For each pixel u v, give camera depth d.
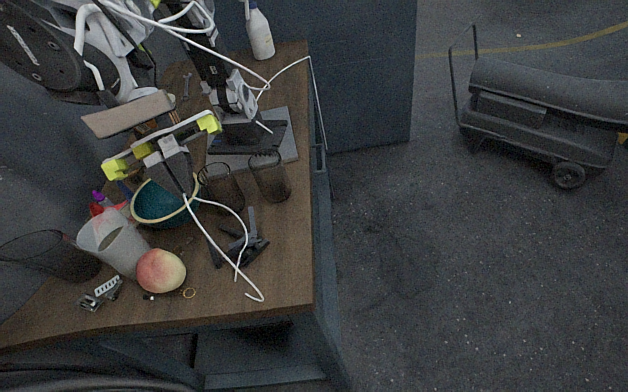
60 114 0.763
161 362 0.843
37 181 0.688
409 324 1.373
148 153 0.412
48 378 0.644
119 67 0.365
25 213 0.661
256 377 1.057
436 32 2.980
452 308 1.399
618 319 1.302
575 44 2.662
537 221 1.627
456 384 1.221
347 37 1.510
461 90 2.360
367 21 1.459
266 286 0.583
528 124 1.658
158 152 0.422
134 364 0.775
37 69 0.331
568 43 2.685
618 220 1.589
